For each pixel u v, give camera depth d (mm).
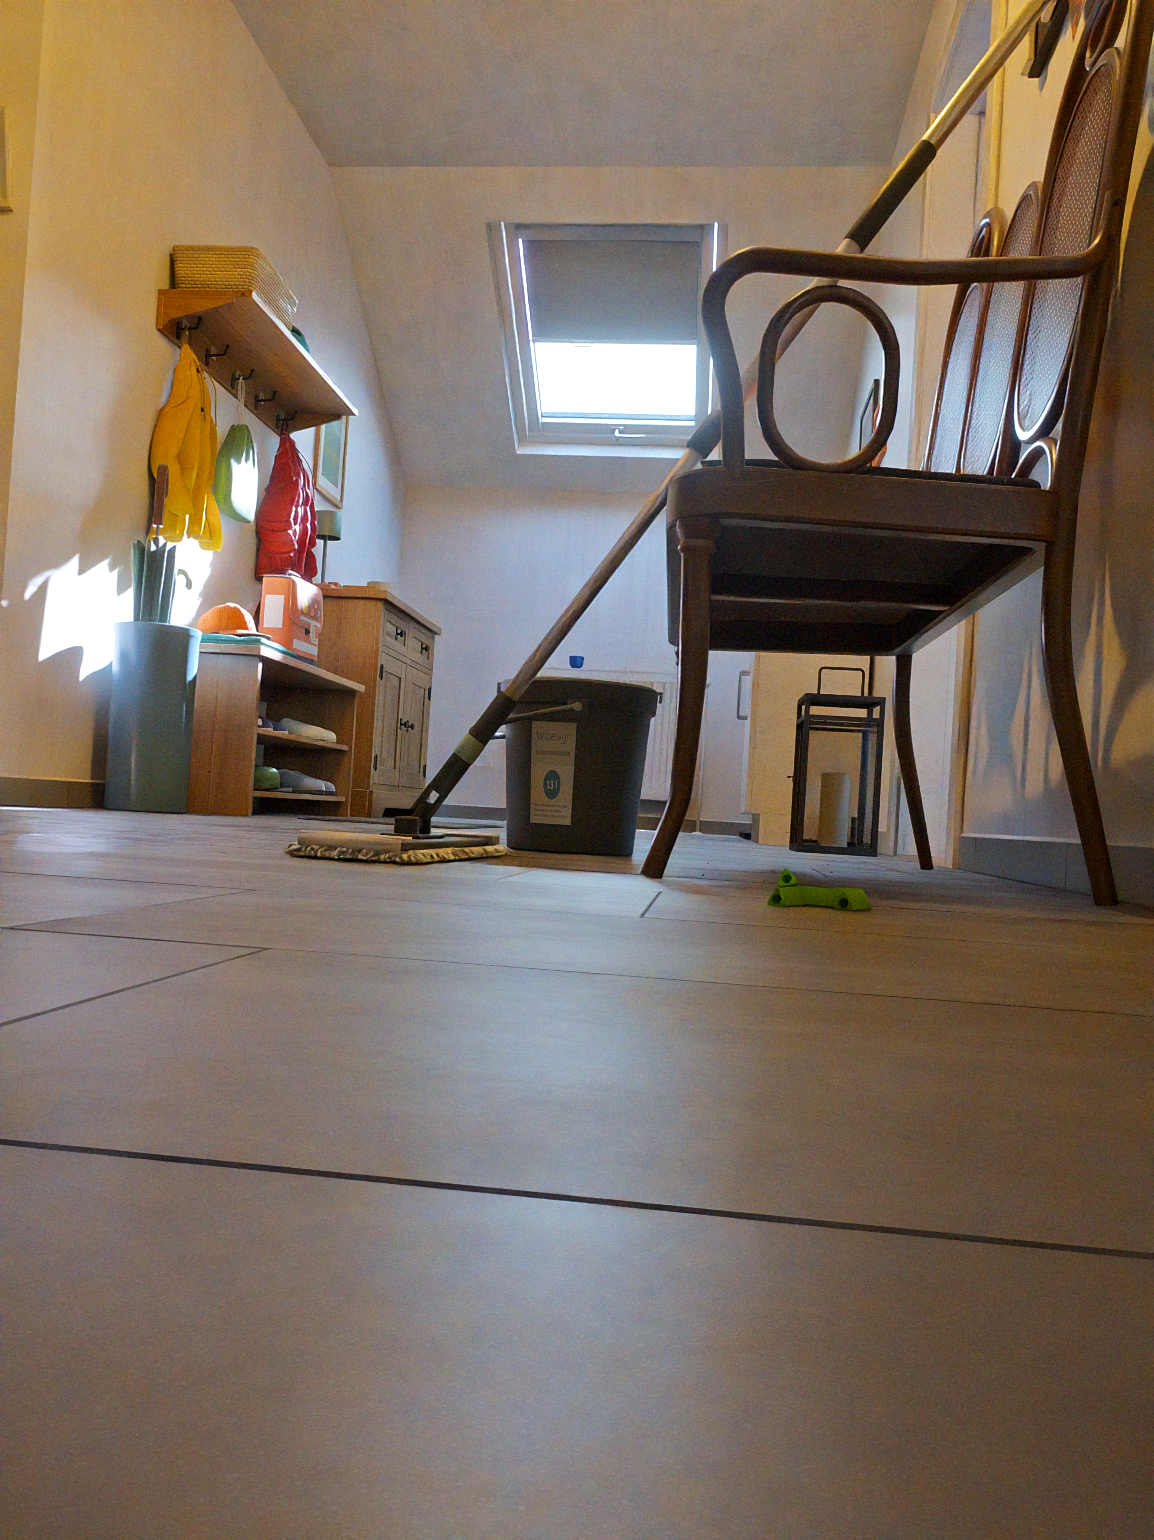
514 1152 238
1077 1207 225
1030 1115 298
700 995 467
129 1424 128
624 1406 139
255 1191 205
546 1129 257
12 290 2772
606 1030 379
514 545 6021
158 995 392
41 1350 143
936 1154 257
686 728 1353
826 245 4762
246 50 3904
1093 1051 396
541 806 1966
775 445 1350
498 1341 154
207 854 1266
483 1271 176
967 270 1334
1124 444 1577
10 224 2772
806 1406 141
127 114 3190
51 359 2906
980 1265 192
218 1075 287
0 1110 246
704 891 1155
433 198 4783
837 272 1332
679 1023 400
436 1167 225
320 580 4911
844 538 1645
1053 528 1362
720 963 577
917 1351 158
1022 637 2058
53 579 2971
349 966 487
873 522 1346
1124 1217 221
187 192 3555
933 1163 249
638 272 5043
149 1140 231
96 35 3019
